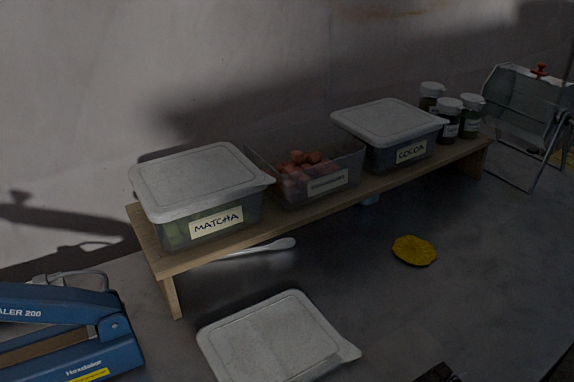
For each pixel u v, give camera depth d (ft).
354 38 3.146
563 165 3.282
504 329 1.922
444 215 2.818
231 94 2.720
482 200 2.968
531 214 2.790
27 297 1.390
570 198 2.948
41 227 2.401
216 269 2.366
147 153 2.626
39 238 2.422
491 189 3.097
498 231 2.638
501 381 1.655
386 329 1.975
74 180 2.423
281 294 2.142
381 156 2.711
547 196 2.986
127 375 1.706
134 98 2.438
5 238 2.287
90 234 2.613
